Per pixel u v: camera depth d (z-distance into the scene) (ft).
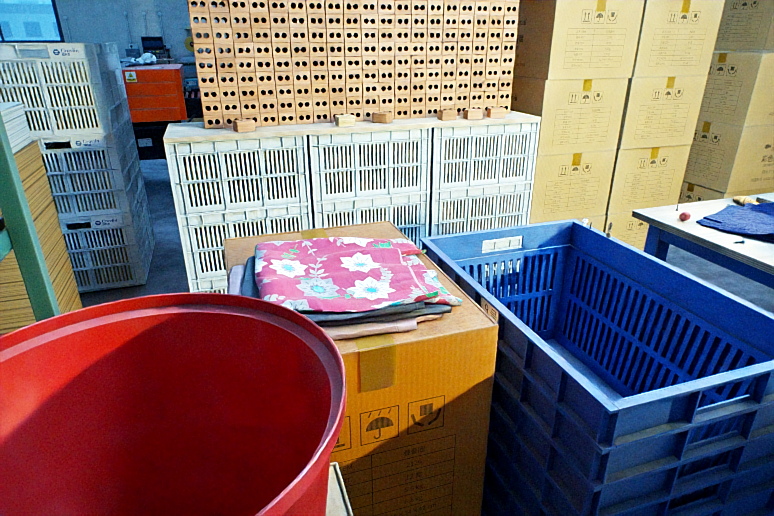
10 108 6.373
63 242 7.652
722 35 12.180
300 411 1.393
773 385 2.324
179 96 13.102
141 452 1.537
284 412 1.455
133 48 32.534
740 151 9.392
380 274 2.512
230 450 1.593
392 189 7.313
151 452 1.552
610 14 7.431
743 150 9.405
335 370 1.186
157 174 16.283
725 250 3.460
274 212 6.893
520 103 8.194
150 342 1.463
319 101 6.980
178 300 1.469
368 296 2.328
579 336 3.952
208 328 1.473
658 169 8.853
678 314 3.149
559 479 2.412
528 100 7.983
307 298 2.164
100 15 31.462
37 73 7.321
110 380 1.441
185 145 6.225
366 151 6.980
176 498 1.624
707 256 3.708
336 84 6.968
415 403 2.269
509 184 7.879
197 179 6.466
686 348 3.080
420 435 2.354
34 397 1.309
